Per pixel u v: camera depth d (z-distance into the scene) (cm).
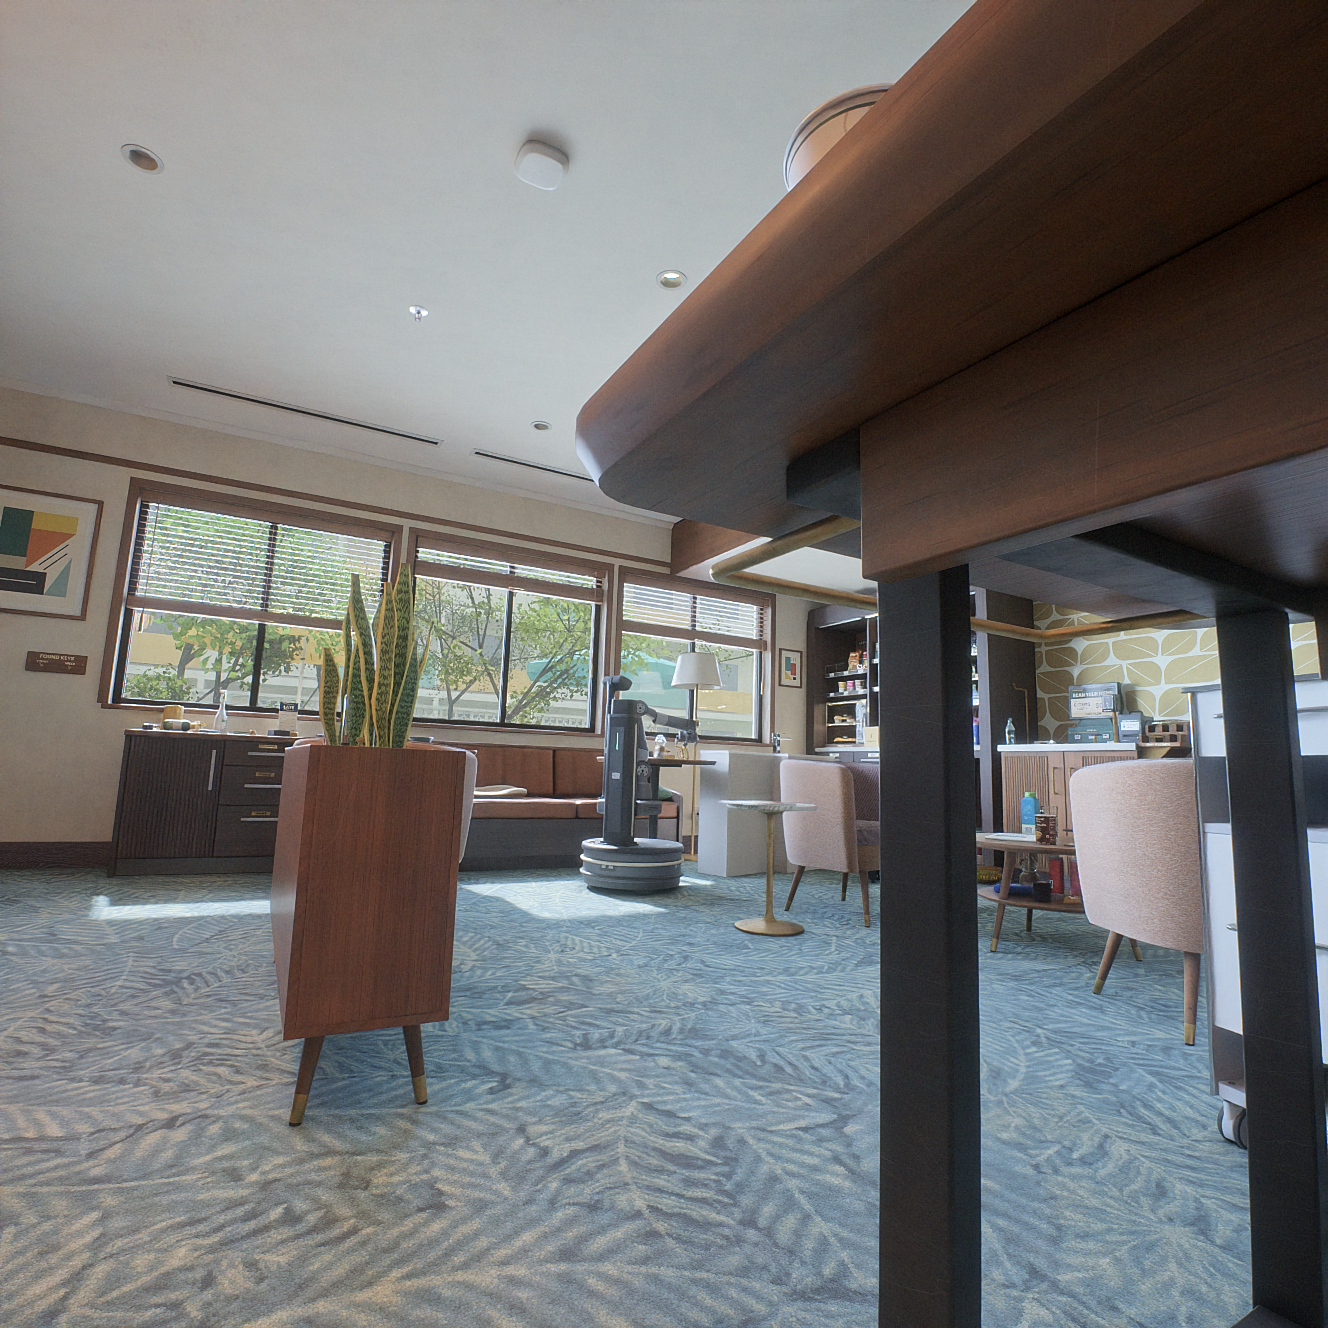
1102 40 17.6
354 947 133.9
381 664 164.6
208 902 320.9
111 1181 108.9
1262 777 61.2
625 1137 131.0
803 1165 123.3
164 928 269.9
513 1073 156.9
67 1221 98.6
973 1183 35.9
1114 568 52.2
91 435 420.4
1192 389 23.2
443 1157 121.7
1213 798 142.0
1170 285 24.0
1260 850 60.8
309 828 132.5
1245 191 21.2
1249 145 19.6
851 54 204.5
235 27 200.7
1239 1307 89.3
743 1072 161.8
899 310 27.8
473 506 532.1
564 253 292.4
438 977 140.6
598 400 42.0
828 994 221.8
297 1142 124.0
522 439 464.4
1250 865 61.3
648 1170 120.3
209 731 405.7
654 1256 98.4
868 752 594.0
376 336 354.4
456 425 447.5
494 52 207.6
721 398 35.1
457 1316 85.7
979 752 504.1
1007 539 29.0
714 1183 117.0
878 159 23.2
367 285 315.6
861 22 195.2
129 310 336.2
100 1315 82.0
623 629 584.8
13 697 389.6
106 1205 102.9
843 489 39.6
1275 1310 55.8
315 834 132.8
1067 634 79.9
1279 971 58.6
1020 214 22.7
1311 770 149.4
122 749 411.8
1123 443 25.0
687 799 594.0
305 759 142.1
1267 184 20.9
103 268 306.2
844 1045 179.8
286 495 468.7
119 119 231.4
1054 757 453.5
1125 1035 190.5
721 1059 168.8
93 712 406.9
